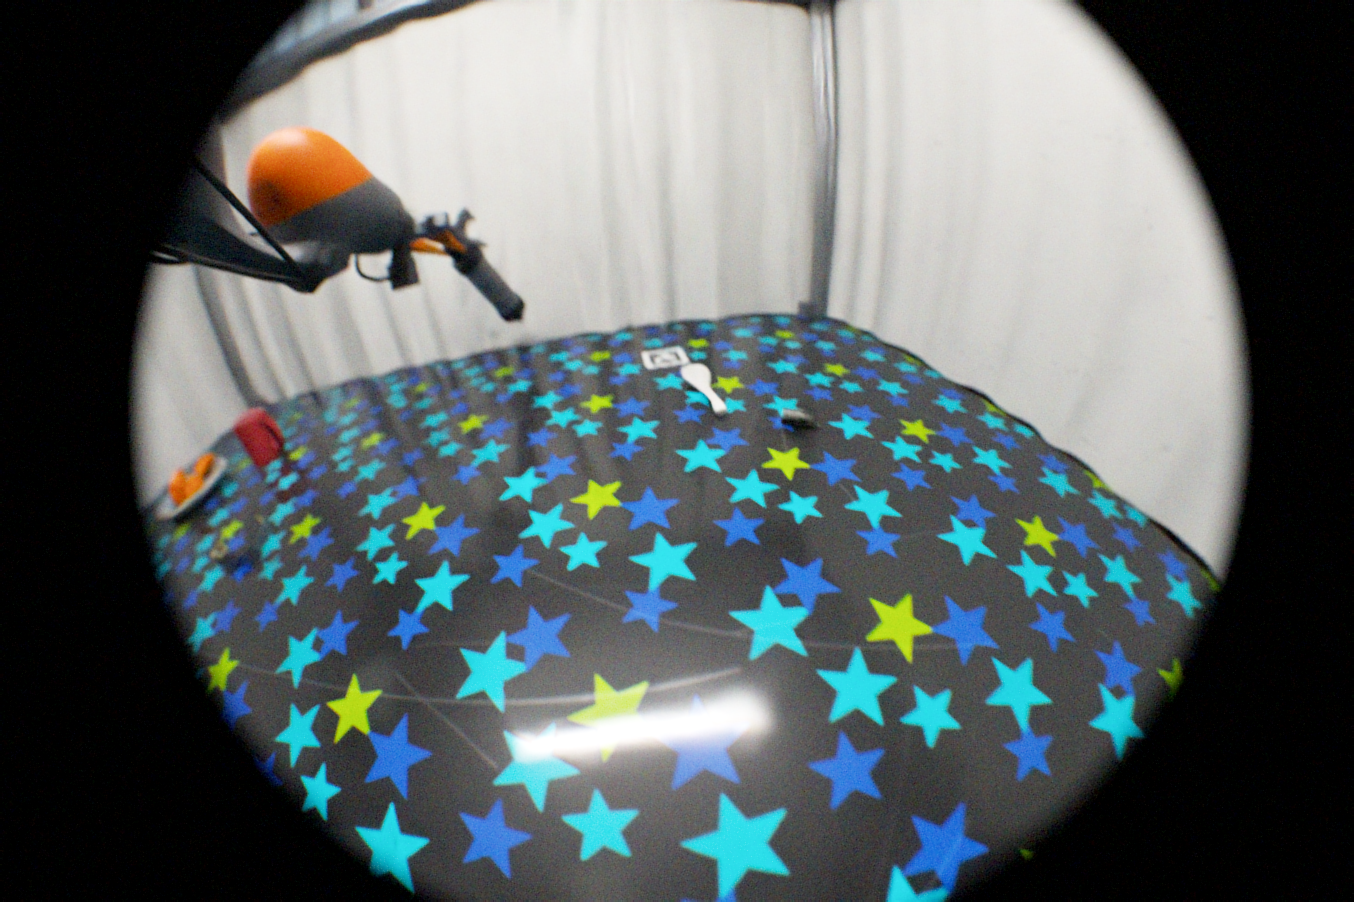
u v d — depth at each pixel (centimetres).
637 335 81.5
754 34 55.8
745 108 66.3
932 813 9.0
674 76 59.6
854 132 63.2
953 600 21.0
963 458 35.8
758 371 60.1
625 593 24.9
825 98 62.1
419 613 21.5
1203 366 13.4
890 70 45.7
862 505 31.5
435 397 58.4
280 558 22.8
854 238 75.9
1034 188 30.9
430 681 16.8
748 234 83.4
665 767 13.9
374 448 43.2
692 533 30.2
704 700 17.6
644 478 37.1
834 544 27.8
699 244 81.4
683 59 57.1
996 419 42.6
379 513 31.2
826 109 63.6
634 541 29.6
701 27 52.9
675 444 42.3
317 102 36.1
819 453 39.2
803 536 29.0
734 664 19.6
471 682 17.4
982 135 34.6
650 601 24.3
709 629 22.1
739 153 72.1
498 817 10.1
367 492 34.3
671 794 12.5
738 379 57.6
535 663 19.4
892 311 68.5
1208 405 13.1
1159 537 17.7
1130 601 14.4
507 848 8.6
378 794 8.8
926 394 50.4
